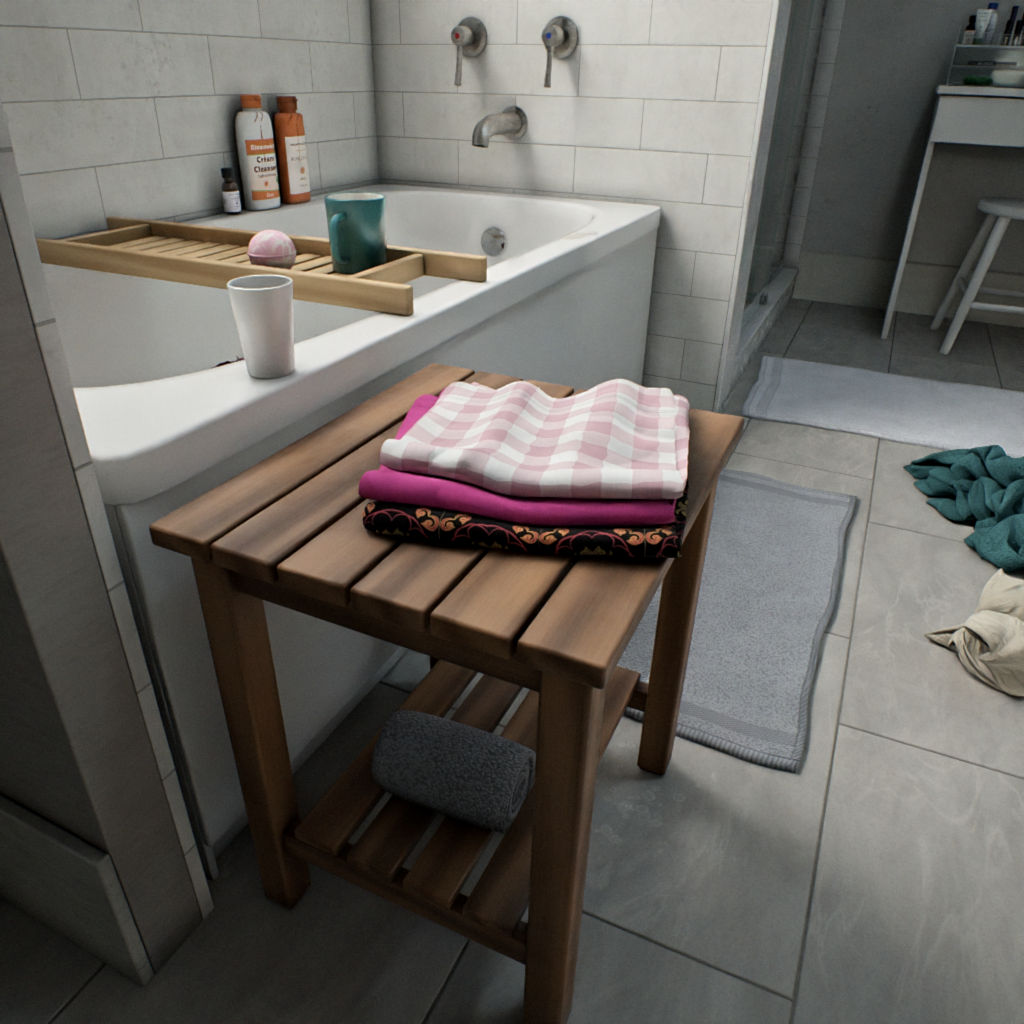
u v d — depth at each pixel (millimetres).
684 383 1925
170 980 737
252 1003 721
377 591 508
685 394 1936
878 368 2351
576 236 1401
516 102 1802
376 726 1034
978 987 741
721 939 783
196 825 786
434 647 541
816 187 2891
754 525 1499
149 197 1423
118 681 620
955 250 2786
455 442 642
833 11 2620
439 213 1904
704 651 1169
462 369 887
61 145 1250
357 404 858
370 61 1896
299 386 743
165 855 716
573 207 1756
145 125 1380
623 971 754
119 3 1281
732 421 767
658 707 916
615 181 1785
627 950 772
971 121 2243
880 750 1009
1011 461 1494
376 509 564
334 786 783
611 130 1740
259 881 832
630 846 879
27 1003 714
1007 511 1450
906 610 1277
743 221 1702
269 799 718
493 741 745
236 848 867
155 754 677
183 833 733
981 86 2215
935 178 2717
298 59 1679
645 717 932
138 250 1083
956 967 758
